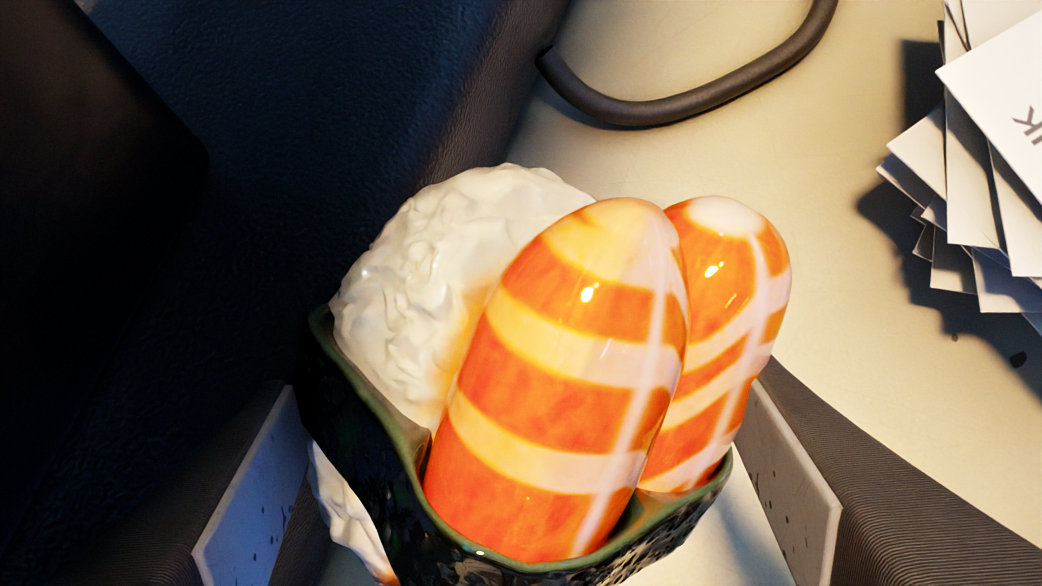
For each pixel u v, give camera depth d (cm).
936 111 18.2
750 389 10.1
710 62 23.0
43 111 9.7
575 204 10.6
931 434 20.0
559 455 7.9
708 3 23.5
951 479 19.7
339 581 19.0
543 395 7.7
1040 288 17.8
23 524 12.7
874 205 21.7
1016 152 16.3
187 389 13.3
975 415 20.1
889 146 17.9
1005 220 16.5
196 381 13.4
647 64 23.0
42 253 10.6
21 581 12.5
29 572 12.5
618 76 22.9
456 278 9.3
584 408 7.7
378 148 14.6
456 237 9.5
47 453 12.3
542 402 7.7
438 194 10.2
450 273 9.4
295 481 10.7
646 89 22.7
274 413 10.1
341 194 14.3
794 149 22.2
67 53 9.7
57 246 10.8
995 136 16.3
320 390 10.7
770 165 22.1
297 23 15.3
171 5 15.4
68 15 9.6
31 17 9.0
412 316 9.7
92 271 11.8
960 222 17.0
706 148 22.2
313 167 14.5
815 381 20.4
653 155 22.2
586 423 7.8
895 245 21.4
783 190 21.9
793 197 21.8
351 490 10.9
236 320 13.7
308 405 11.1
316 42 15.2
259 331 13.6
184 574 7.4
